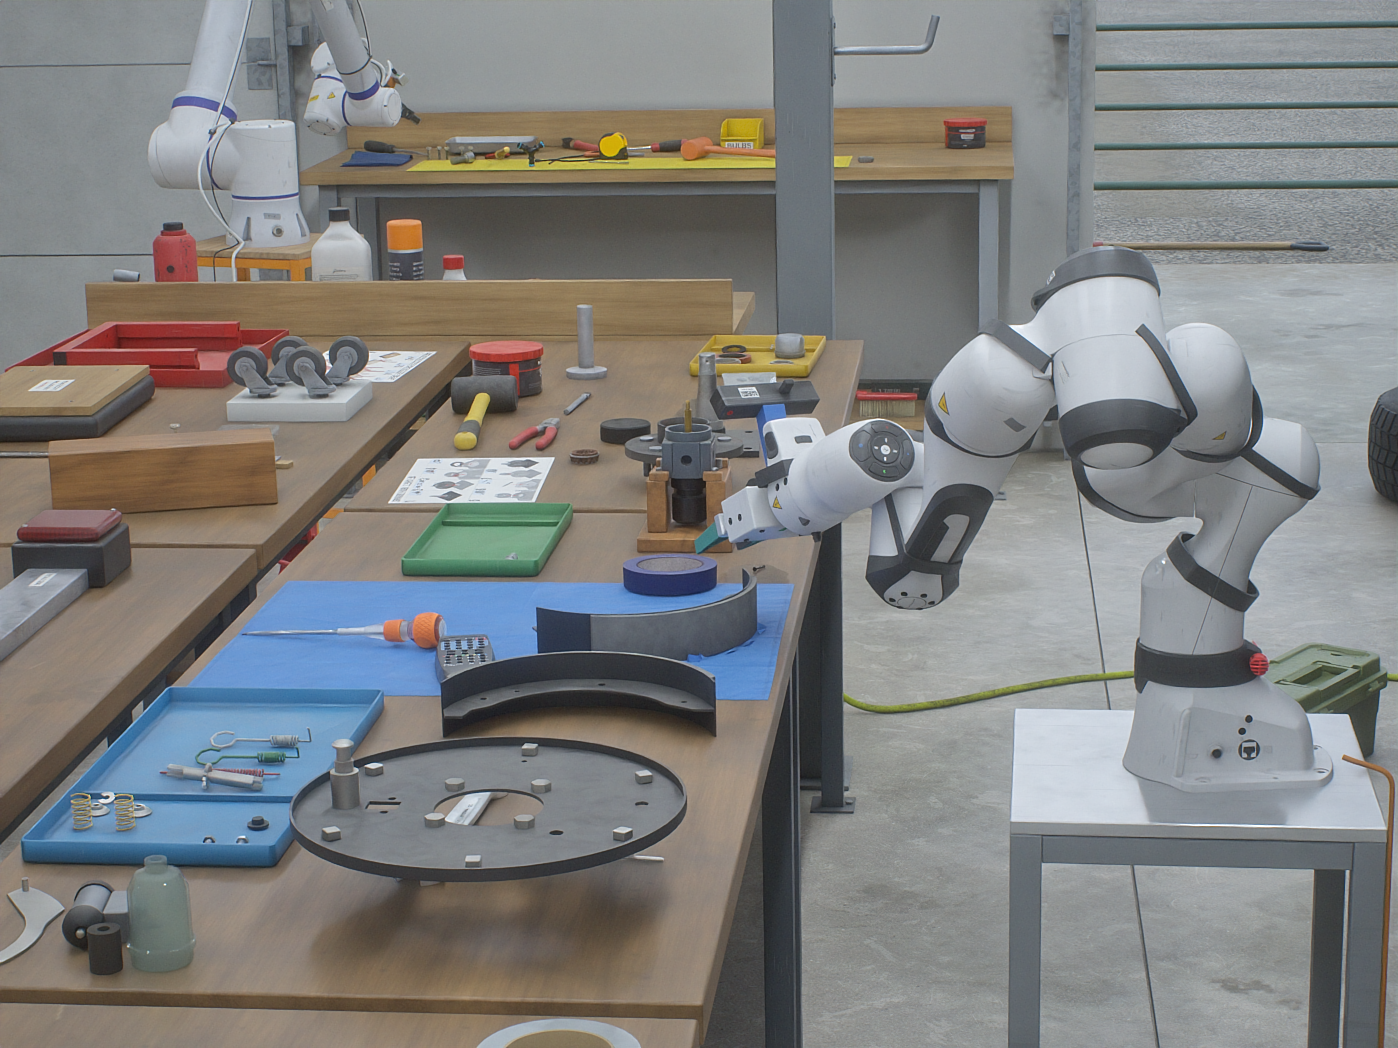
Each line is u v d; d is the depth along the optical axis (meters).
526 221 7.965
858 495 2.896
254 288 5.055
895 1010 4.178
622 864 2.391
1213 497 2.877
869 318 7.932
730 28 7.772
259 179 6.501
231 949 2.222
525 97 7.878
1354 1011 2.849
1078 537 6.999
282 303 5.057
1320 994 3.217
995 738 5.440
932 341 7.930
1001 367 2.636
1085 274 2.621
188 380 4.596
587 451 3.986
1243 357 2.661
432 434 4.185
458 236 7.996
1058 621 6.248
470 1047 2.030
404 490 3.816
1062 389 2.611
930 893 4.642
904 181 7.264
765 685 2.892
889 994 4.237
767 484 3.021
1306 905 4.554
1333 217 12.798
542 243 7.976
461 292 5.018
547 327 5.018
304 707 2.842
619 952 2.200
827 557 4.941
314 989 2.140
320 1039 2.049
